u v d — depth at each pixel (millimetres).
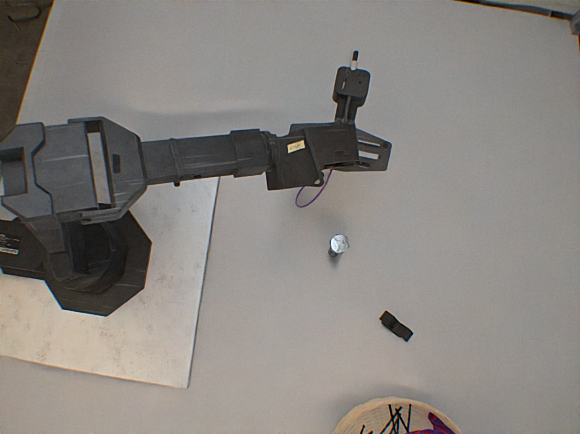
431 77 878
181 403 758
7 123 1637
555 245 805
